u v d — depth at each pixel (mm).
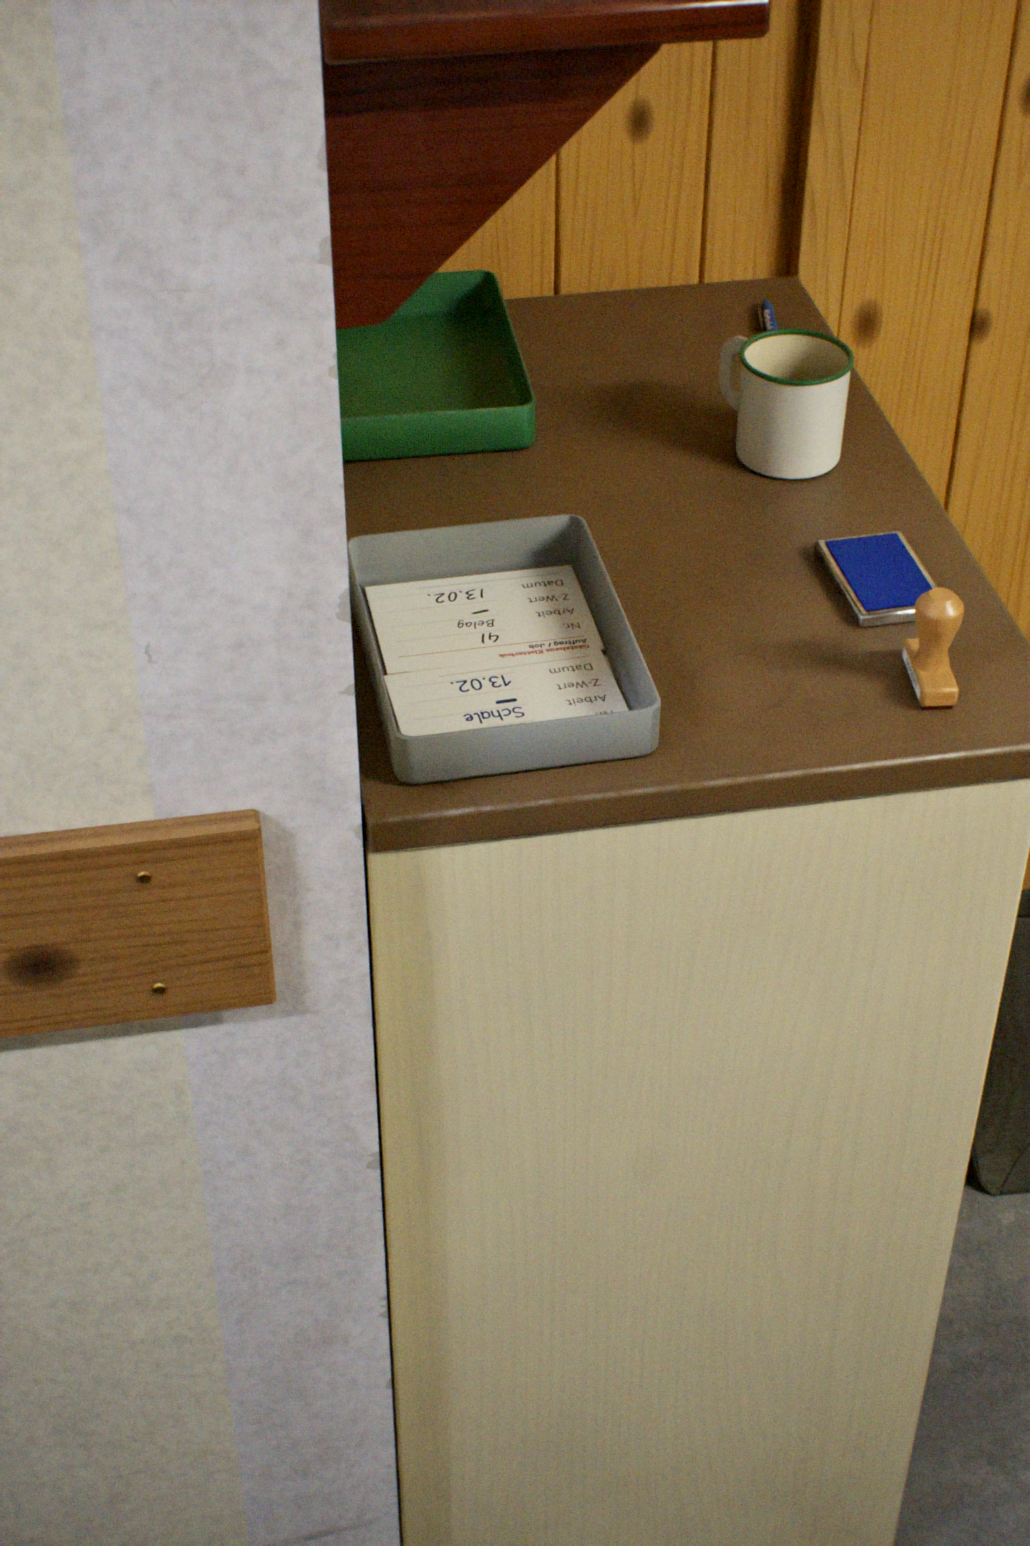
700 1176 1625
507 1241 1630
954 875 1480
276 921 1350
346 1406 1664
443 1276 1641
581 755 1385
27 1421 1605
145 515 1158
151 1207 1488
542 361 1811
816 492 1653
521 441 1689
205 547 1176
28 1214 1470
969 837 1460
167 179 1047
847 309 2072
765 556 1584
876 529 1613
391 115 1139
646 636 1505
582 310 1882
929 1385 2176
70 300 1076
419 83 1132
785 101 1932
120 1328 1560
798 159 1968
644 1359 1751
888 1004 1547
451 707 1428
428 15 1057
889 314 2084
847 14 1868
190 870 1289
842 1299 1751
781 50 1902
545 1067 1522
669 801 1385
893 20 1904
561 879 1416
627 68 1147
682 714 1437
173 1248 1518
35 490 1137
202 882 1296
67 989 1329
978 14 1915
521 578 1548
